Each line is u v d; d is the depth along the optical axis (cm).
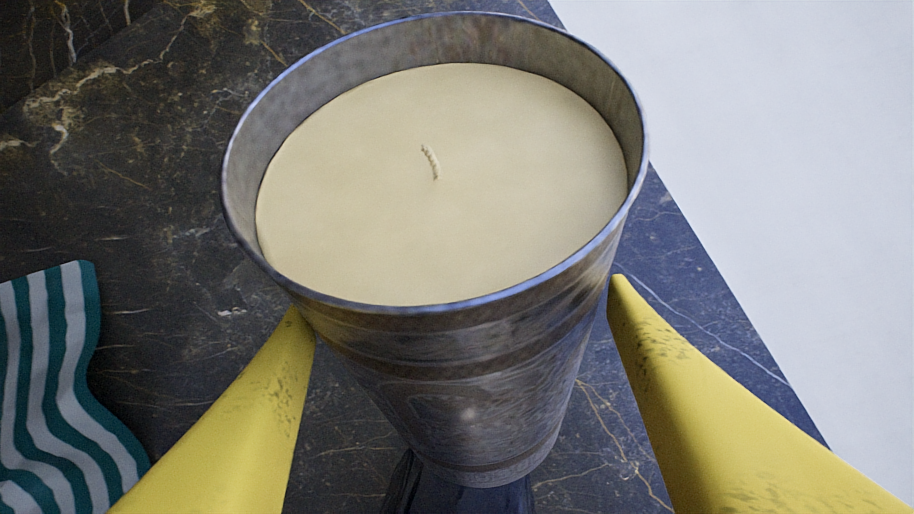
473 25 15.2
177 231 34.8
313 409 34.9
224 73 34.4
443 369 12.3
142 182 34.8
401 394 14.1
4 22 29.2
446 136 14.4
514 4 33.6
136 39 34.6
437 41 15.6
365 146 14.5
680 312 33.8
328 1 34.0
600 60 13.5
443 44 15.7
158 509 9.9
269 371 12.8
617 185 13.0
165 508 9.9
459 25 15.2
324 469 35.0
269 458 11.6
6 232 35.3
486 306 10.2
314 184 13.9
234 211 12.1
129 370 35.3
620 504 34.3
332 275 12.3
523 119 14.5
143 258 35.0
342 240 12.8
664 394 11.7
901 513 8.9
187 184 34.7
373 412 34.7
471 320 10.5
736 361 33.7
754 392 33.8
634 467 34.2
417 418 15.6
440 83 15.7
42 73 34.0
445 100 15.2
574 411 34.2
